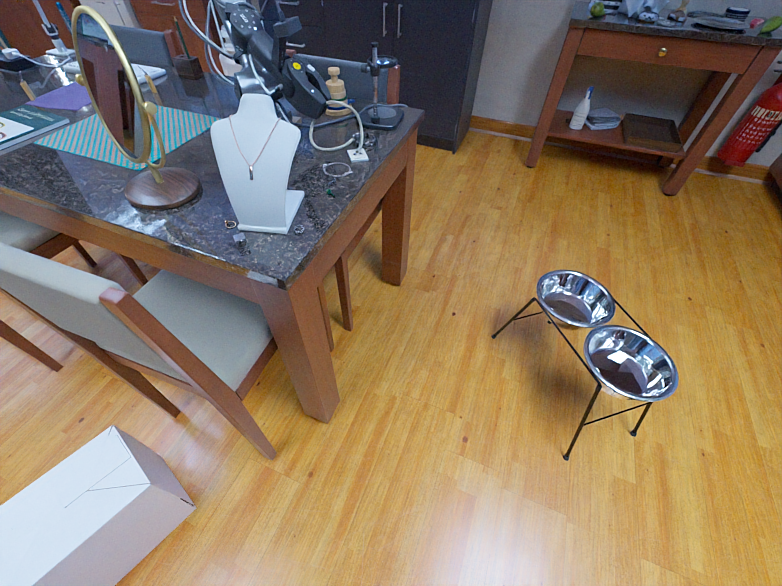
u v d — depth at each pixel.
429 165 2.342
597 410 1.249
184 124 1.033
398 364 1.363
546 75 2.287
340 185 0.832
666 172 2.307
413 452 1.151
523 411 1.245
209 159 0.906
